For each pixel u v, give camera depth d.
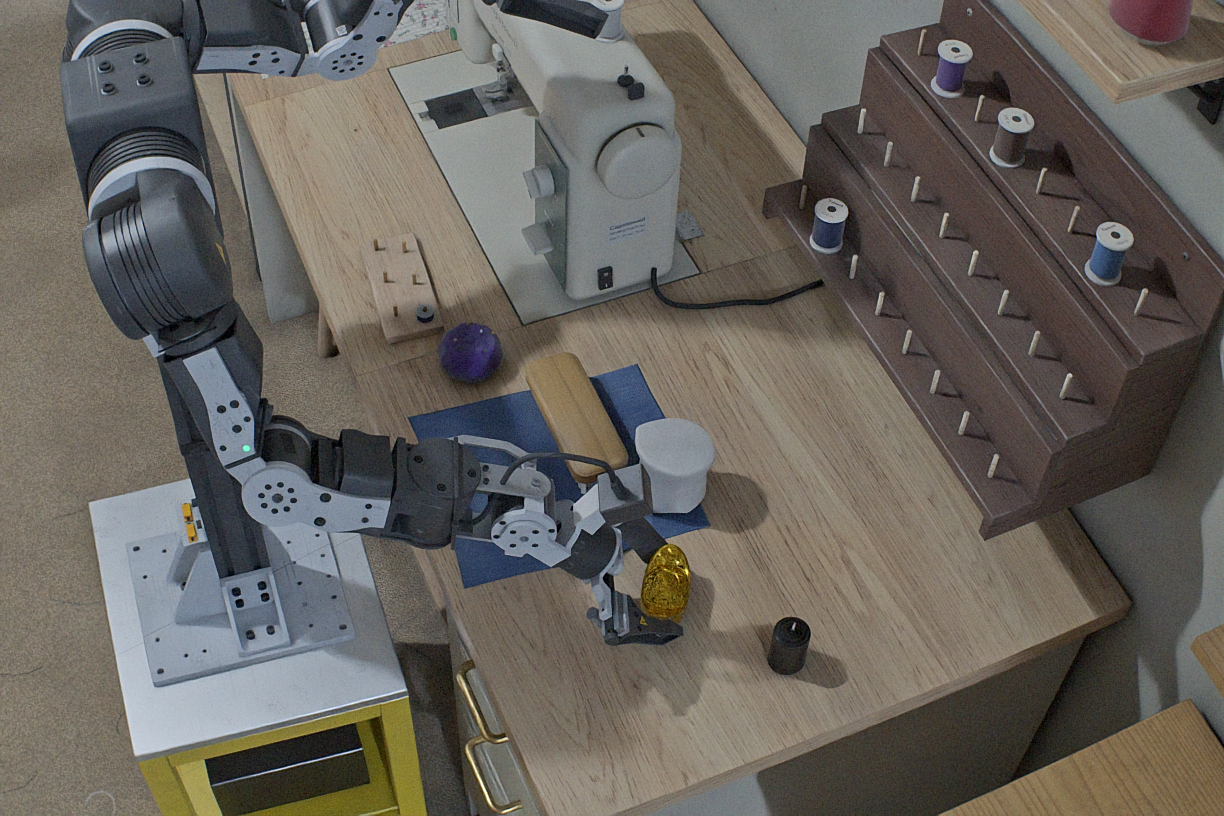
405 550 2.481
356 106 2.000
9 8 3.356
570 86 1.621
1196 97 1.243
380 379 1.719
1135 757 1.432
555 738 1.454
